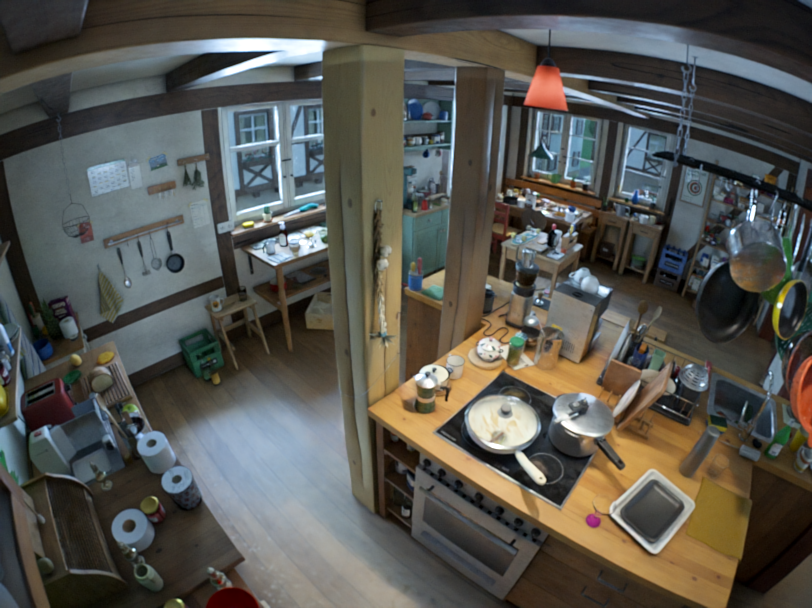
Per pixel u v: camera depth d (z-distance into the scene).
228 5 0.657
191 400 2.774
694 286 4.402
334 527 1.949
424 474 1.492
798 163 2.925
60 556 0.615
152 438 1.140
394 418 1.547
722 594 0.708
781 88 0.872
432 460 1.403
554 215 4.721
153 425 2.491
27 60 0.393
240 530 1.865
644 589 0.899
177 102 2.362
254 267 3.442
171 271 2.760
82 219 2.062
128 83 2.023
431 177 4.839
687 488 1.129
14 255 1.791
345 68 1.031
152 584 0.725
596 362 1.862
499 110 1.607
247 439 2.488
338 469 2.323
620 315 4.001
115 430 1.293
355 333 1.472
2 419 0.752
